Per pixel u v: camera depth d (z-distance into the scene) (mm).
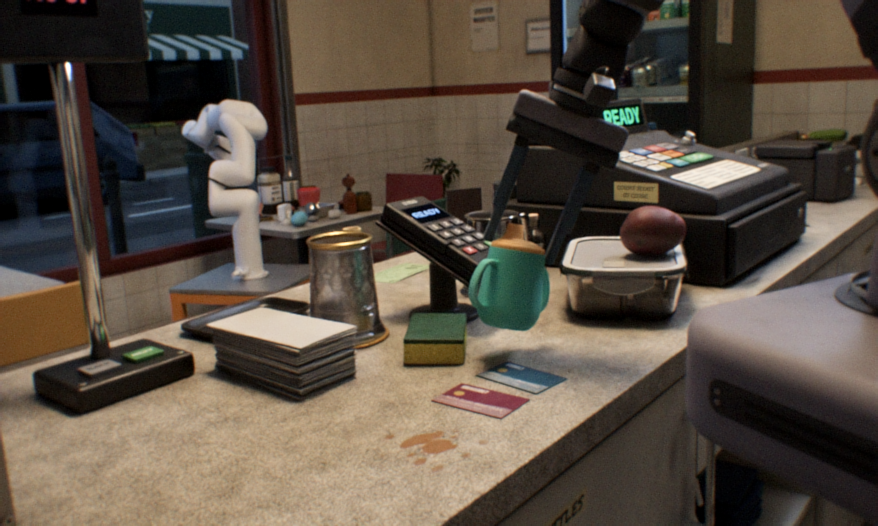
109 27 862
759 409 464
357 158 4308
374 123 4388
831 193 1823
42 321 1902
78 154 855
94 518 607
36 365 970
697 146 1505
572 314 1070
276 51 3801
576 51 836
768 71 3522
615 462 807
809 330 493
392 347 971
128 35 880
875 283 510
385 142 4471
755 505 1534
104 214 3277
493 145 4551
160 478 666
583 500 757
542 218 1337
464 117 4648
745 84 3481
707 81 3130
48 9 810
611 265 1038
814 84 3412
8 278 2434
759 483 1529
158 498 633
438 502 605
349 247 962
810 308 538
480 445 697
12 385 905
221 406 813
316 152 4073
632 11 821
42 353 1917
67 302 1938
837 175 1811
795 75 3454
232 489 641
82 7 837
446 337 901
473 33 4493
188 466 685
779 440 454
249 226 2747
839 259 1522
